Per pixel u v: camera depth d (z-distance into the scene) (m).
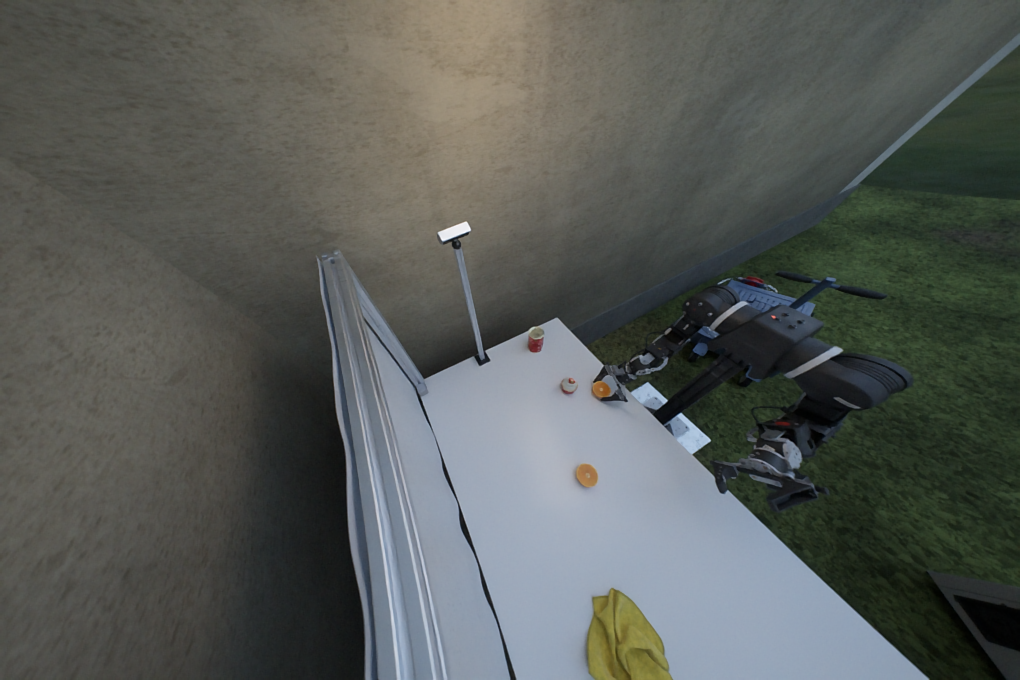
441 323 1.145
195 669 0.369
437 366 1.349
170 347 0.512
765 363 0.672
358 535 0.276
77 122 0.476
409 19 0.543
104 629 0.323
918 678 0.631
